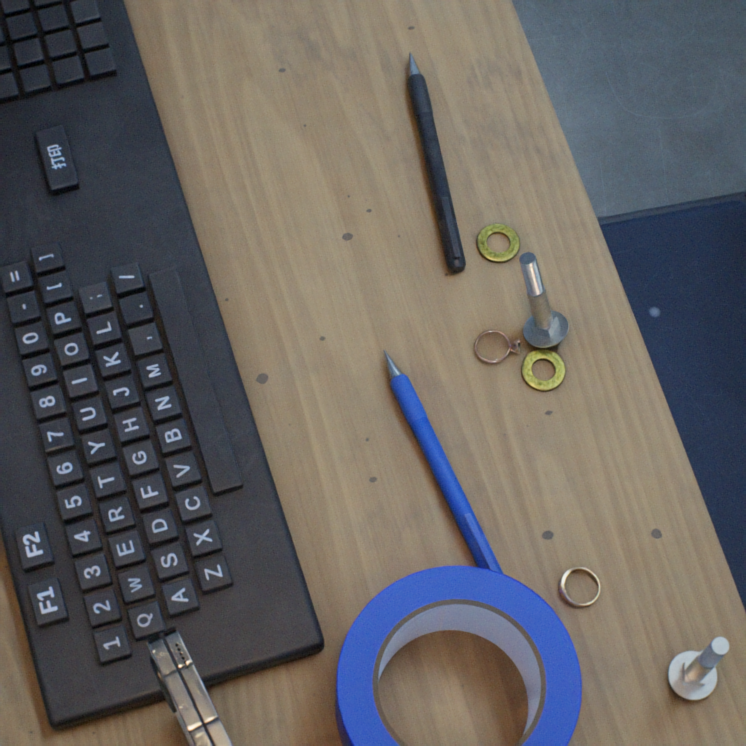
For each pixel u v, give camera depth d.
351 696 0.744
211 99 0.928
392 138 0.922
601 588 0.820
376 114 0.928
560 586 0.814
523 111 0.933
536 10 1.877
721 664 0.806
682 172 1.796
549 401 0.860
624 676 0.802
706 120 1.825
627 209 1.774
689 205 1.281
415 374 0.864
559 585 0.817
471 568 0.771
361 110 0.929
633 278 1.214
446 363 0.867
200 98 0.928
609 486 0.842
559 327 0.869
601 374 0.868
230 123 0.922
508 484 0.841
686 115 1.826
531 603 0.766
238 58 0.940
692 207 1.281
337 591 0.814
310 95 0.932
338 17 0.954
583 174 1.789
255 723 0.786
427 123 0.915
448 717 0.790
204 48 0.942
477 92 0.937
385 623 0.759
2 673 0.790
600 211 1.771
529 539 0.829
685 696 0.794
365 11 0.957
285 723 0.786
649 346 1.192
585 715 0.793
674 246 1.226
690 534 0.833
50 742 0.778
